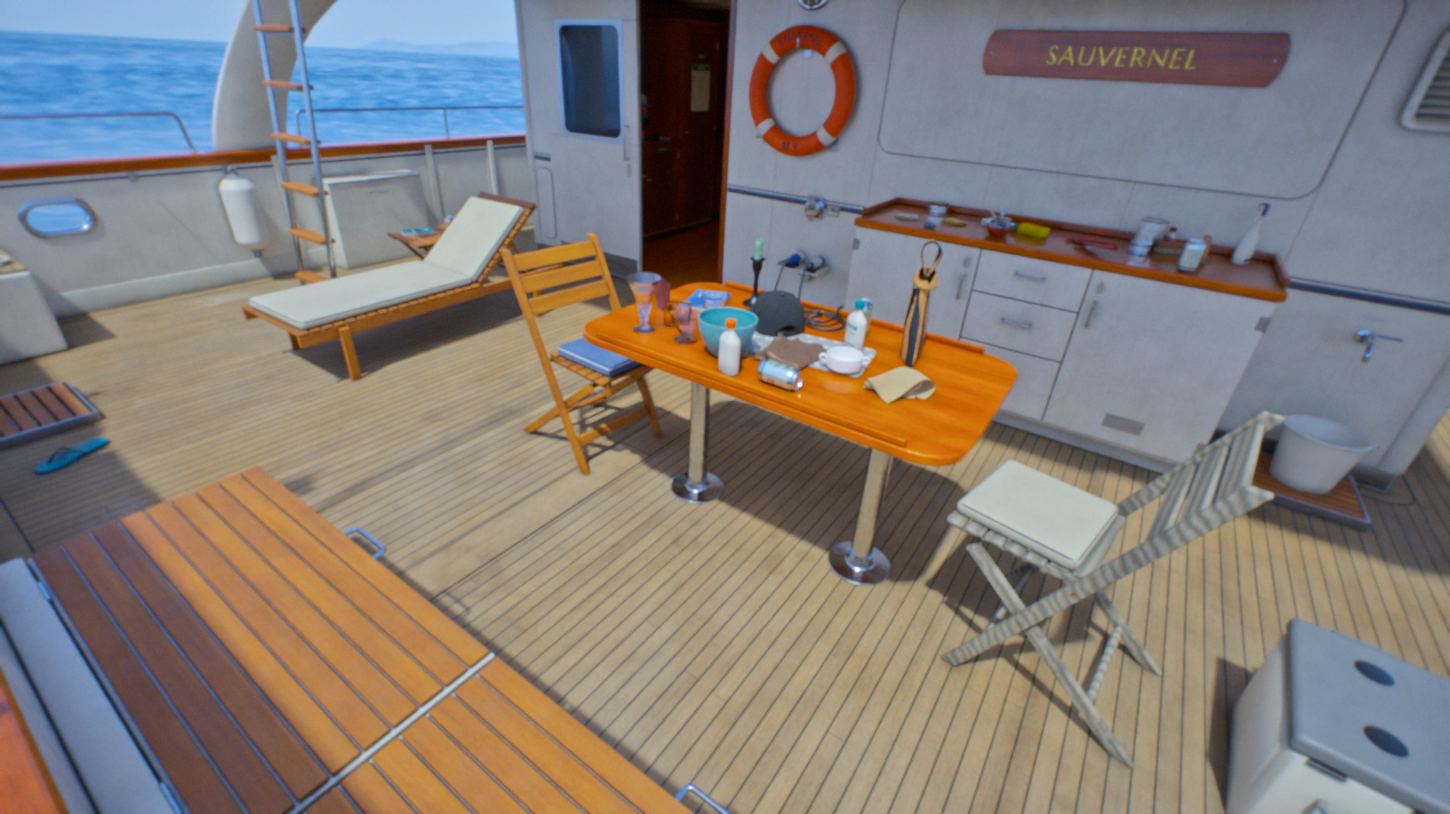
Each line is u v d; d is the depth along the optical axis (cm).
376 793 102.7
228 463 254.4
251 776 104.2
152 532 154.5
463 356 355.0
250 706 115.2
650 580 207.7
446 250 390.3
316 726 112.4
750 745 158.6
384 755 108.3
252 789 102.4
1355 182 245.7
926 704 171.3
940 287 300.0
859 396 172.6
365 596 139.6
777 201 395.5
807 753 157.4
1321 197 252.7
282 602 137.0
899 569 217.9
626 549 220.4
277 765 106.0
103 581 139.9
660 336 204.1
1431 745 129.2
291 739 110.1
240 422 282.3
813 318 225.7
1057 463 283.8
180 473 247.0
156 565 145.2
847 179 364.0
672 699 169.1
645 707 166.6
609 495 247.4
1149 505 258.4
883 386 172.8
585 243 268.8
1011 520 163.7
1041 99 294.8
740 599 202.1
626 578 208.0
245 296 422.9
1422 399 256.8
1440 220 236.4
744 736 160.6
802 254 392.6
